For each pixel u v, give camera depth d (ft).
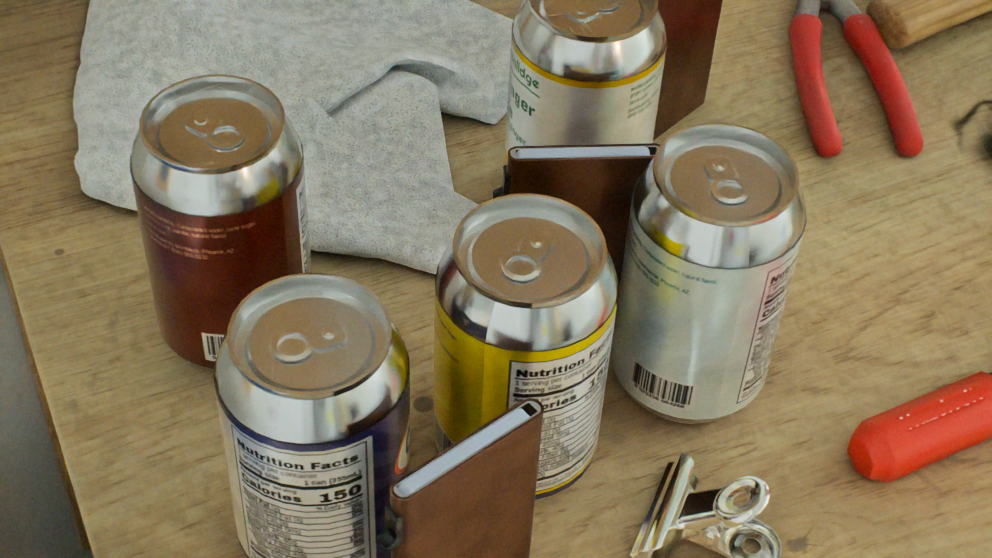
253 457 1.724
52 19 2.706
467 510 1.752
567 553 1.995
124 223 2.371
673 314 1.964
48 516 4.186
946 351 2.257
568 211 1.865
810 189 2.482
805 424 2.154
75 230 2.357
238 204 1.912
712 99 2.626
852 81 2.673
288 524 1.794
